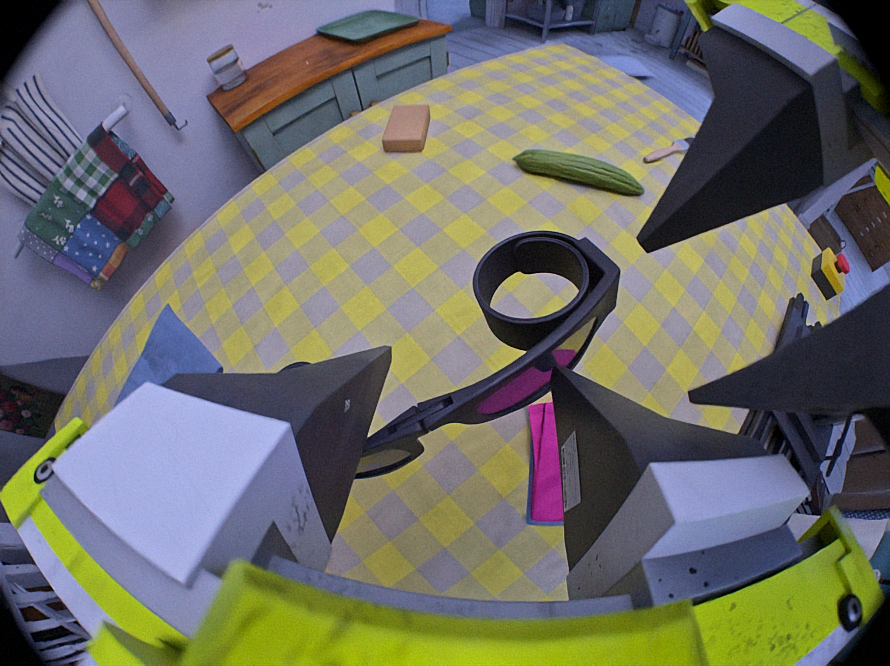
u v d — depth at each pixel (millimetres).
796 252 343
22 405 669
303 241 369
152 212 625
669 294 326
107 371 331
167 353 322
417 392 306
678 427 52
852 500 377
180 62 436
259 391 53
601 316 96
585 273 90
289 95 521
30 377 700
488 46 2030
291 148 658
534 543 257
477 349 317
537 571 247
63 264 451
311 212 384
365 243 362
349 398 68
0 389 497
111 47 237
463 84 470
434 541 262
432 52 654
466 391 82
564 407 83
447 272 344
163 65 404
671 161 400
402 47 593
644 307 322
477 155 401
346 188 393
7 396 552
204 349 320
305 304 342
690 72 2084
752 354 296
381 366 93
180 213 806
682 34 1782
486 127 423
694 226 60
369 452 86
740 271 333
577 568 53
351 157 414
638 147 409
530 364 81
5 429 553
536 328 91
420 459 287
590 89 467
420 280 343
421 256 352
